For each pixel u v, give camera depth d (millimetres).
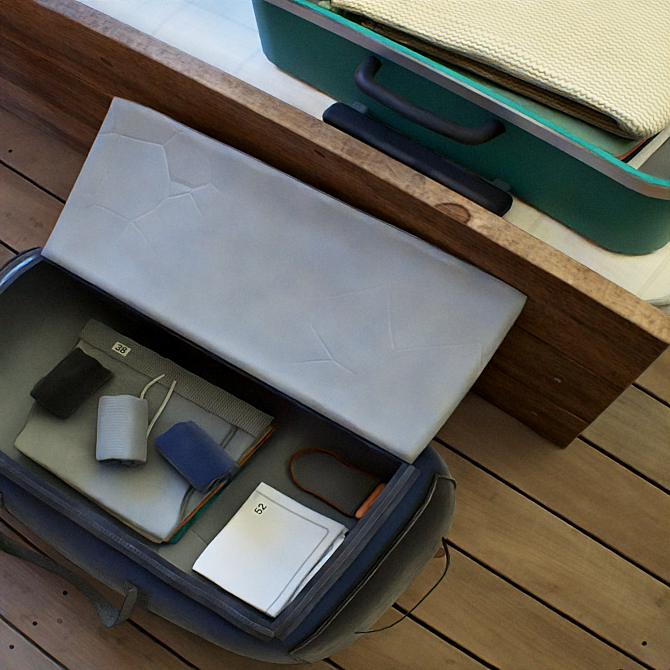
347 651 1064
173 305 938
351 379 884
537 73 655
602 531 1097
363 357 874
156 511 1054
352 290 863
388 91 697
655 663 1030
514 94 699
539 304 791
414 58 676
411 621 1073
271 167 853
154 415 1105
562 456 1136
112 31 848
